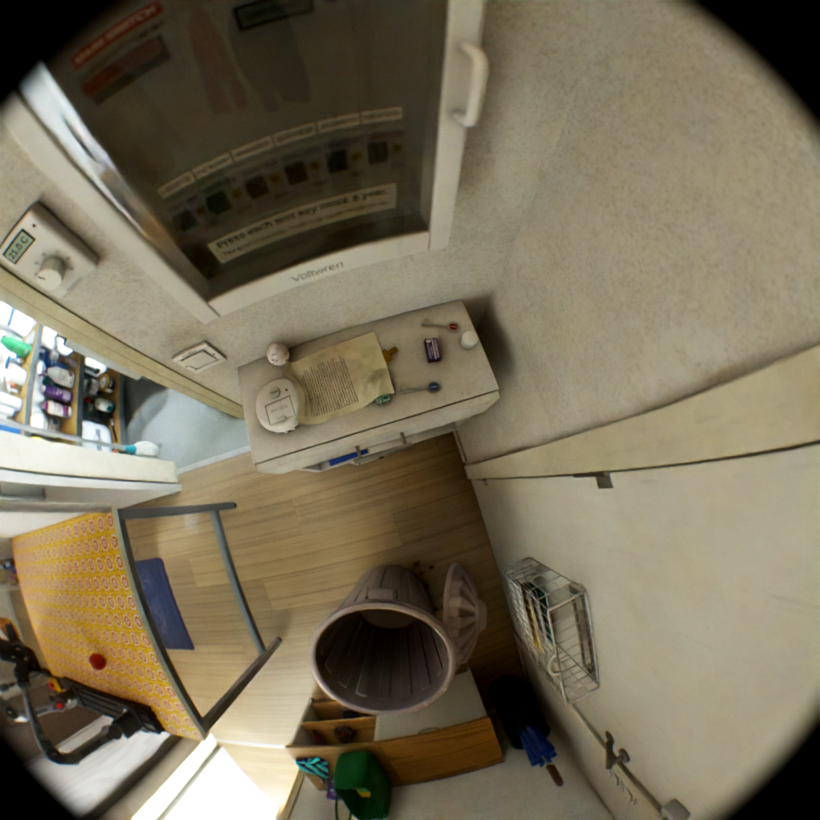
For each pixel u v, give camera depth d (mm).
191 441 1530
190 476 1490
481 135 245
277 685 1249
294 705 1221
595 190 247
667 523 293
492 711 1175
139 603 590
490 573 1399
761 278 108
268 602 1362
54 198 103
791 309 89
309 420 571
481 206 370
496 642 1318
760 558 140
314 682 1264
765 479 142
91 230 169
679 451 250
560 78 157
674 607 272
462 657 932
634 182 190
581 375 430
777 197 58
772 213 70
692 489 246
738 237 113
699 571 231
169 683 521
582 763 540
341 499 1476
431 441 1530
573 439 483
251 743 1118
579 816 307
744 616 145
